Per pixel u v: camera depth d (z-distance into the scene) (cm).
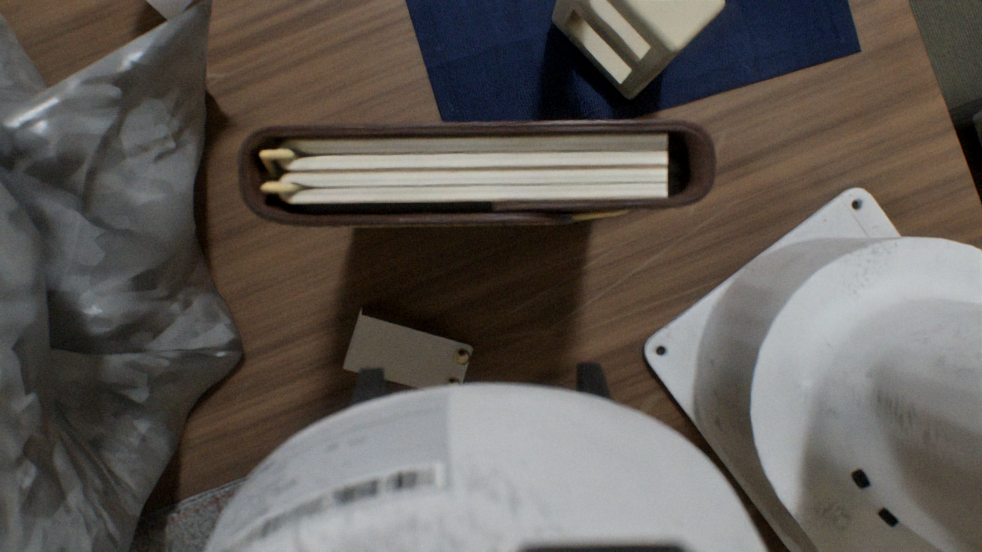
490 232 33.6
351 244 33.6
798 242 32.8
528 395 9.3
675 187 18.6
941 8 104.1
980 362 18.7
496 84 33.2
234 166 33.4
